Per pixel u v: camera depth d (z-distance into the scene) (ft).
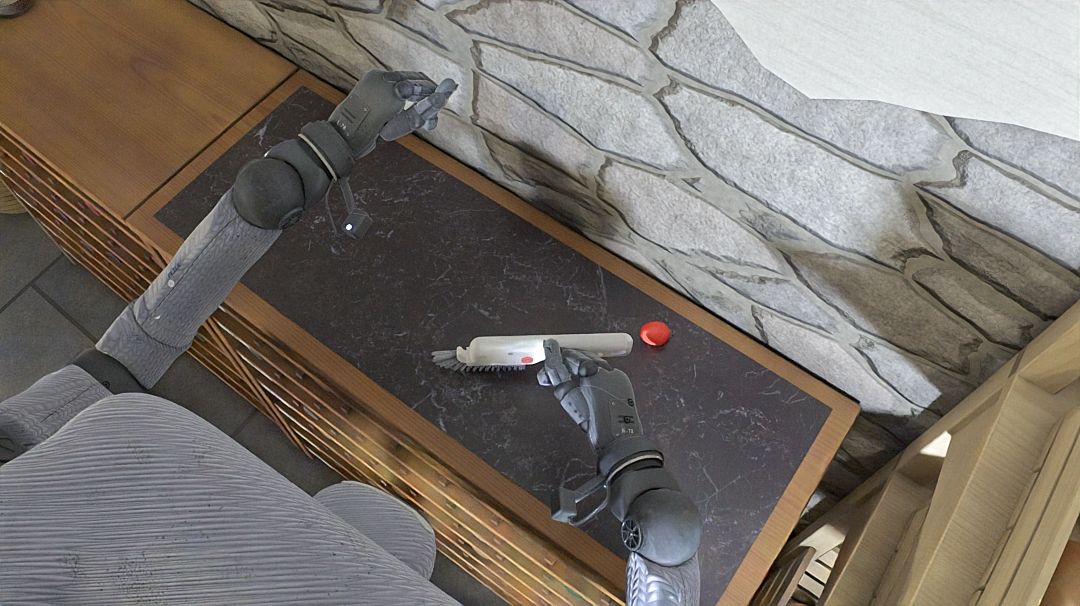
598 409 2.534
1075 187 1.911
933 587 2.002
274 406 5.407
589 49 2.656
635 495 2.378
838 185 2.421
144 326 2.672
